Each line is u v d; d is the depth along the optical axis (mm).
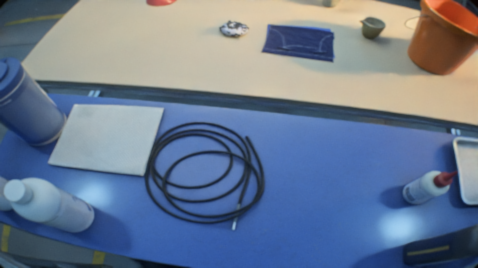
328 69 902
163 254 446
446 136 572
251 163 535
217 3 1087
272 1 1102
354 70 904
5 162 522
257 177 515
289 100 843
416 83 886
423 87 878
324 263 441
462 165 531
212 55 924
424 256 375
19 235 1242
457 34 685
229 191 501
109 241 453
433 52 825
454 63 827
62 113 560
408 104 838
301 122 583
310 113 1667
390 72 906
